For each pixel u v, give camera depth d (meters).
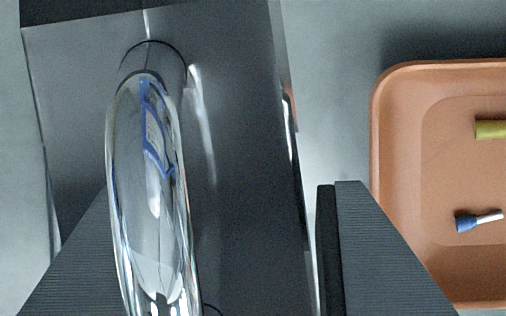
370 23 0.363
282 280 0.151
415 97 0.366
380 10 0.362
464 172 0.378
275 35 0.145
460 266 0.389
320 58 0.368
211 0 0.143
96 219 0.140
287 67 0.150
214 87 0.145
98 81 0.145
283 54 0.148
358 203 0.141
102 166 0.147
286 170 0.148
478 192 0.381
